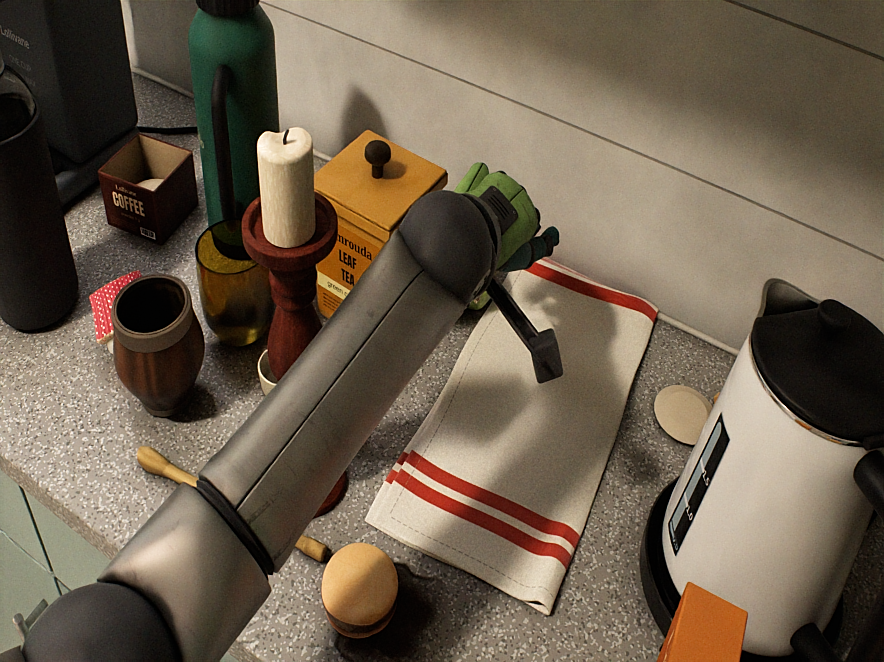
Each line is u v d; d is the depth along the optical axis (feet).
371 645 2.052
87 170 3.112
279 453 1.575
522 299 2.953
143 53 3.735
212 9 2.492
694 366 2.816
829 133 2.356
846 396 1.686
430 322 1.782
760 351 1.776
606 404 2.646
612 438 2.554
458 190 2.291
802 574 1.844
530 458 2.482
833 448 1.671
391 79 3.085
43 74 2.914
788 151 2.446
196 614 1.427
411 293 1.757
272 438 1.585
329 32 3.128
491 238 2.090
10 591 3.278
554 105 2.787
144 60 3.754
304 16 3.152
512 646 2.085
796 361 1.743
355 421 1.671
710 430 1.976
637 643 2.117
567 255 3.056
